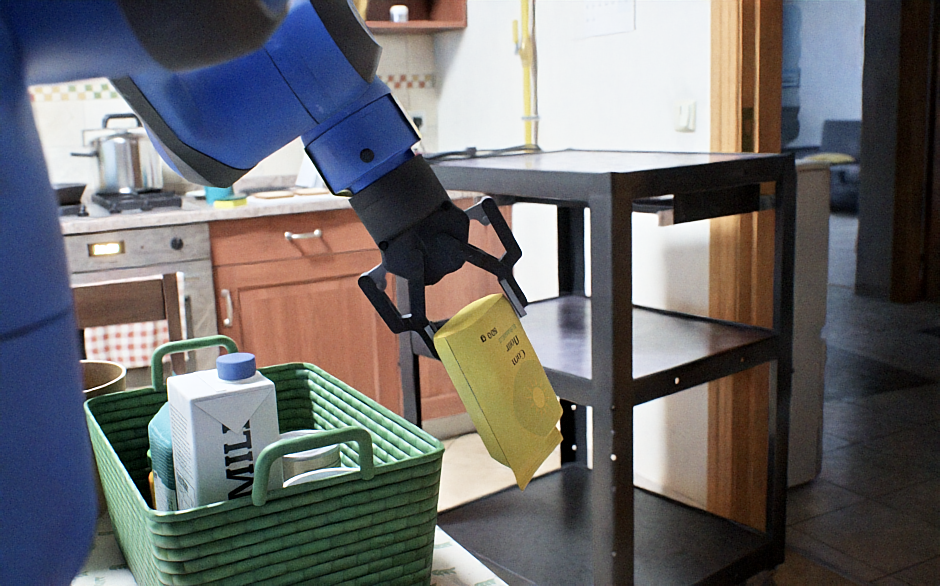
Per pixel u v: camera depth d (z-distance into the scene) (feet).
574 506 7.746
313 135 2.553
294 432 3.163
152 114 1.967
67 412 0.898
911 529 8.468
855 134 31.842
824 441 10.694
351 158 2.533
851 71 32.966
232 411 2.417
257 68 2.196
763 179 6.291
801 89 35.035
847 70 33.111
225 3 0.965
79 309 5.559
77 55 1.008
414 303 2.688
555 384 5.976
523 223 10.886
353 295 10.291
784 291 6.576
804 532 8.510
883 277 17.664
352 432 2.405
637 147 8.891
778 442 6.768
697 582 6.409
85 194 10.598
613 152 7.632
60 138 10.436
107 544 3.225
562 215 8.228
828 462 10.086
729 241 7.899
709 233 8.072
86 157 9.919
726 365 6.267
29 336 0.839
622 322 5.556
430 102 12.428
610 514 5.749
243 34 1.019
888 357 13.906
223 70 2.203
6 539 0.825
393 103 2.591
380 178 2.558
